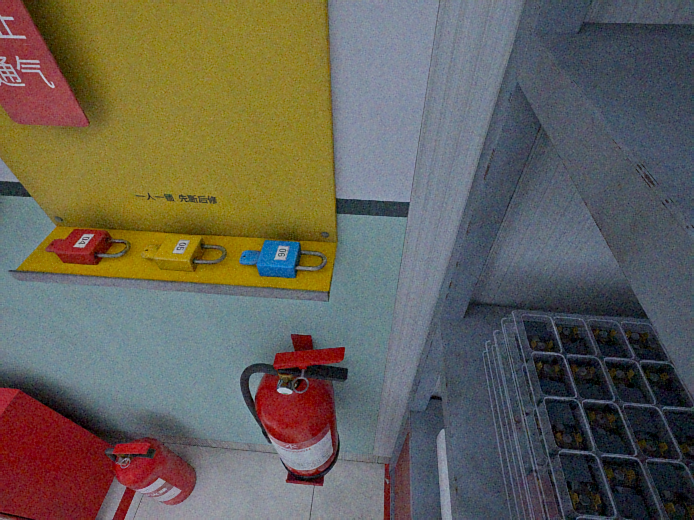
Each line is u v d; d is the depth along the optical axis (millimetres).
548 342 412
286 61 321
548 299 554
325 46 310
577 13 255
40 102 341
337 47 322
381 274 546
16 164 434
